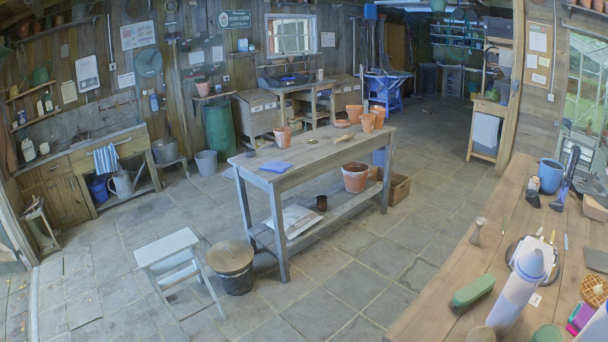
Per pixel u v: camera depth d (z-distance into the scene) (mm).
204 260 2077
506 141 2834
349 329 1503
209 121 3554
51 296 1498
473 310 680
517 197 1195
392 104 5869
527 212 1072
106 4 2299
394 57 6499
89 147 2342
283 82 3929
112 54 2610
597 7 1332
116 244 2207
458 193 2793
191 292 1771
